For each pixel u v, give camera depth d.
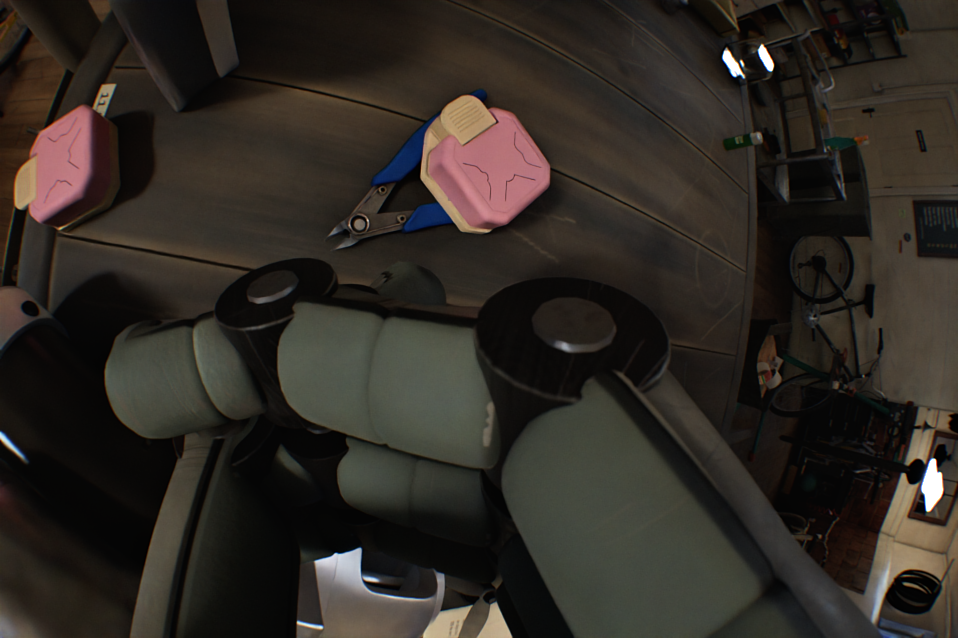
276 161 0.162
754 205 0.385
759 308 2.189
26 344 0.061
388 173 0.179
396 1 0.178
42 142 0.070
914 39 0.894
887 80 1.412
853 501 2.530
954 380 1.004
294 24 0.154
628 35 0.269
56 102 0.087
